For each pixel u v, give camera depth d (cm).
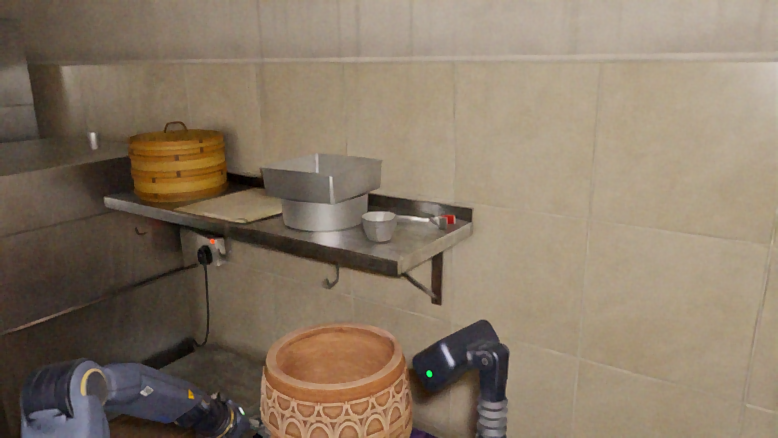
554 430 129.8
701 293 105.6
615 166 109.0
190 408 90.2
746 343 103.3
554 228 118.7
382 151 138.7
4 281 145.7
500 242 126.5
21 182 145.6
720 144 98.4
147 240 177.2
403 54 129.8
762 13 91.4
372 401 118.4
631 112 105.2
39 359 155.6
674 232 106.0
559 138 113.8
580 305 119.4
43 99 224.3
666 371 112.6
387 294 148.3
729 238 101.0
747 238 99.4
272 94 154.8
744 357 104.1
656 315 111.1
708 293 105.0
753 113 94.7
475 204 127.9
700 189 101.7
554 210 117.8
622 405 119.3
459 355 64.3
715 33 95.5
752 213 98.1
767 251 98.1
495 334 68.8
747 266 100.4
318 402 116.3
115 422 155.1
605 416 122.0
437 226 125.8
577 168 113.1
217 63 164.5
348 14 135.7
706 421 110.5
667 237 106.7
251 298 180.3
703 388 109.4
